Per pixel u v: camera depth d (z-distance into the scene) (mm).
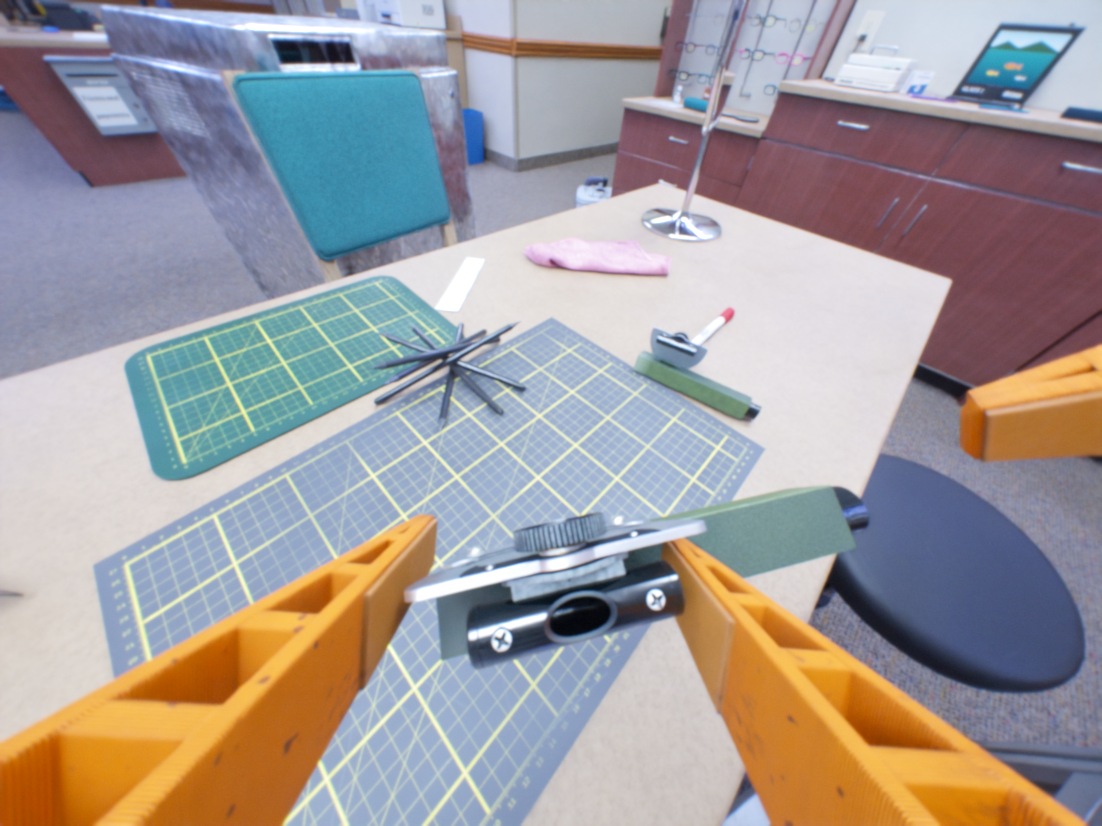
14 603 222
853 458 345
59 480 277
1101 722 813
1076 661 407
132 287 1704
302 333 413
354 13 3386
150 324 1529
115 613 219
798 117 1429
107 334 1469
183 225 2176
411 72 866
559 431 340
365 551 70
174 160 2654
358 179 865
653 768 191
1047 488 1255
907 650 429
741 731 55
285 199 802
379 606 61
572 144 3665
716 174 1765
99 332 1474
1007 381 56
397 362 306
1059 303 1197
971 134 1156
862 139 1333
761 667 52
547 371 396
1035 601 447
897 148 1283
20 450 292
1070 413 51
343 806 173
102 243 1964
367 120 825
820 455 345
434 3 2888
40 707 192
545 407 359
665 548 92
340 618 51
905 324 524
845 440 360
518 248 610
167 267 1844
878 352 470
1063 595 455
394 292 485
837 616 926
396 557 69
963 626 422
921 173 1284
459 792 178
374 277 508
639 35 3498
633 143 1984
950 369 1477
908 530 502
